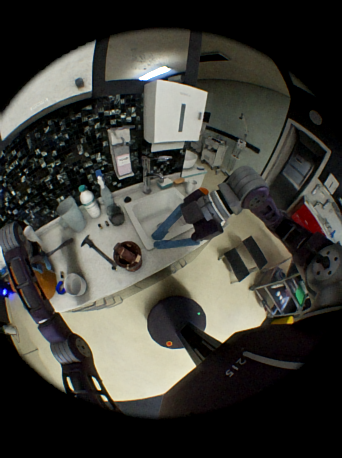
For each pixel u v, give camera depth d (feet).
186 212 0.714
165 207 2.697
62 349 0.242
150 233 2.391
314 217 2.976
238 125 6.027
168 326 2.411
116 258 1.228
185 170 4.036
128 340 2.521
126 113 1.171
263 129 4.567
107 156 1.582
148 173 1.906
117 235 1.763
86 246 1.593
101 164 1.626
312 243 0.334
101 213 1.997
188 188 2.305
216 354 0.362
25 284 0.324
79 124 0.925
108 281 1.340
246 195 0.521
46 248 1.434
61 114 0.633
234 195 0.595
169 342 2.088
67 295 1.094
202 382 0.175
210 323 3.025
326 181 1.890
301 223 3.892
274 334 0.216
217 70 2.471
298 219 4.105
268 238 5.339
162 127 1.314
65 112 0.650
